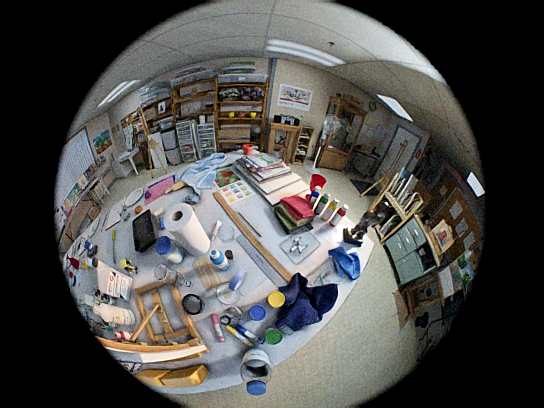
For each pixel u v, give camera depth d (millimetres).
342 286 460
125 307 168
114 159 1342
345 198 2126
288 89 1669
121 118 939
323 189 2201
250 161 925
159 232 517
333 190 2235
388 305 795
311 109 2018
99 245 265
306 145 2364
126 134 1366
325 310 342
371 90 1168
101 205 1075
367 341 528
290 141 2143
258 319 305
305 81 1523
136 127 1284
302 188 889
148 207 608
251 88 1661
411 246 891
